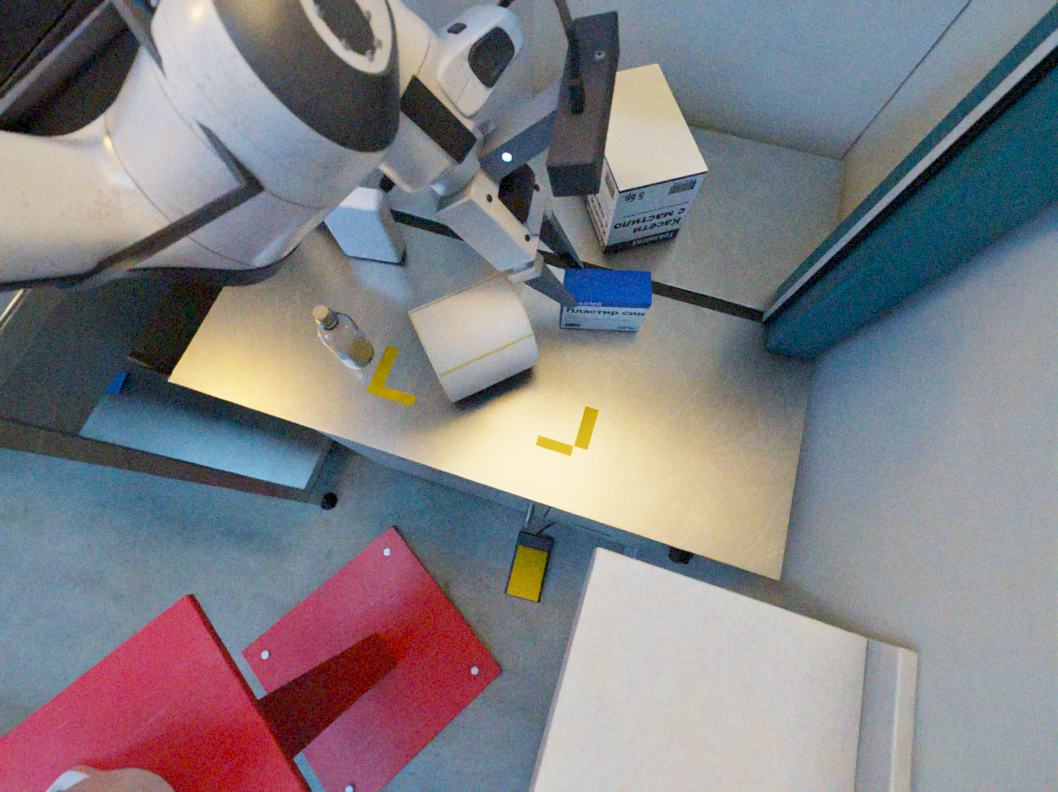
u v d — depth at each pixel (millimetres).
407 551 1213
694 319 534
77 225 196
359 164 215
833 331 452
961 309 351
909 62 527
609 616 331
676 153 472
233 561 1220
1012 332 303
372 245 527
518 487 477
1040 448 263
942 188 303
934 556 308
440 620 1164
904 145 503
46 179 192
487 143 322
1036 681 231
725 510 470
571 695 316
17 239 177
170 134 196
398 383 512
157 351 1009
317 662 1138
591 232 569
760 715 312
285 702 701
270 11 168
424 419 499
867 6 494
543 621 1174
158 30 180
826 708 314
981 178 278
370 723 1099
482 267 555
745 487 477
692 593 335
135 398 1153
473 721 1110
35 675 1145
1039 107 247
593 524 854
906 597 319
